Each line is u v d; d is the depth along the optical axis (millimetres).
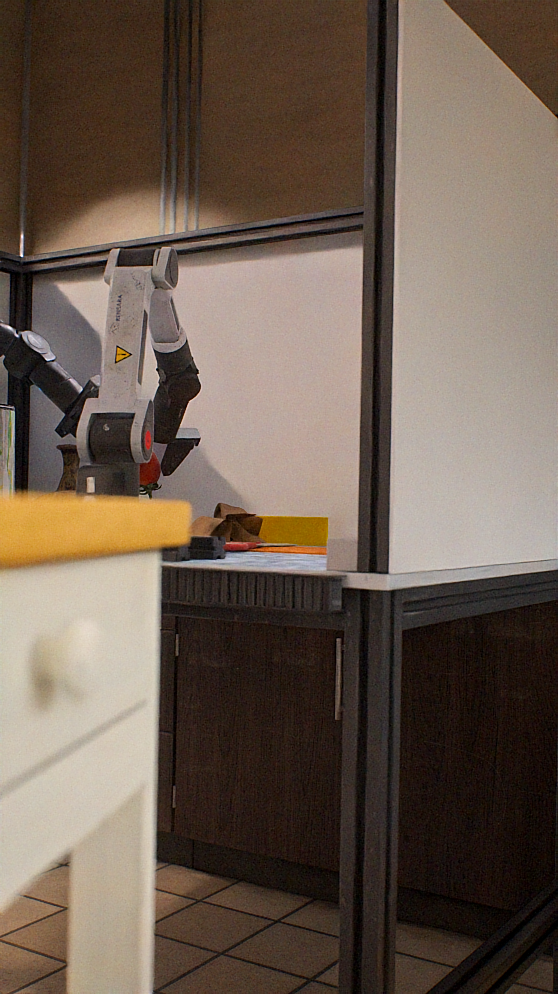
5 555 366
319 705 2303
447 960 2071
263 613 1274
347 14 6015
